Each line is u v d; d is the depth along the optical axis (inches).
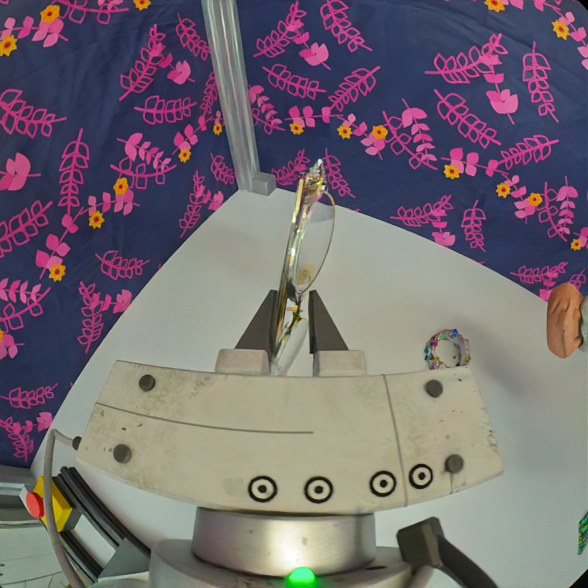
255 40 10.35
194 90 11.81
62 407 10.96
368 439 2.26
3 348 6.84
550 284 11.69
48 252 8.53
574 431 7.03
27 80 3.58
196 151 14.82
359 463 2.06
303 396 2.73
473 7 3.64
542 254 10.93
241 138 16.15
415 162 12.76
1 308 6.55
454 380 2.68
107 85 7.18
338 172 16.49
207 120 14.15
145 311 14.73
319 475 2.00
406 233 17.04
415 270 15.18
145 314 14.61
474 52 5.66
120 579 4.22
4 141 4.21
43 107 5.07
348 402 2.63
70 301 10.62
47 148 6.34
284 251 16.63
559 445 7.03
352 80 10.55
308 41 9.43
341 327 13.43
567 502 4.27
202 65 11.03
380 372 11.88
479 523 6.25
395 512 7.82
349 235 17.13
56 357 10.36
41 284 8.60
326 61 10.17
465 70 6.75
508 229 11.78
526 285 13.39
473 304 13.45
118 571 4.70
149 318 14.43
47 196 7.43
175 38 8.28
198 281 15.74
